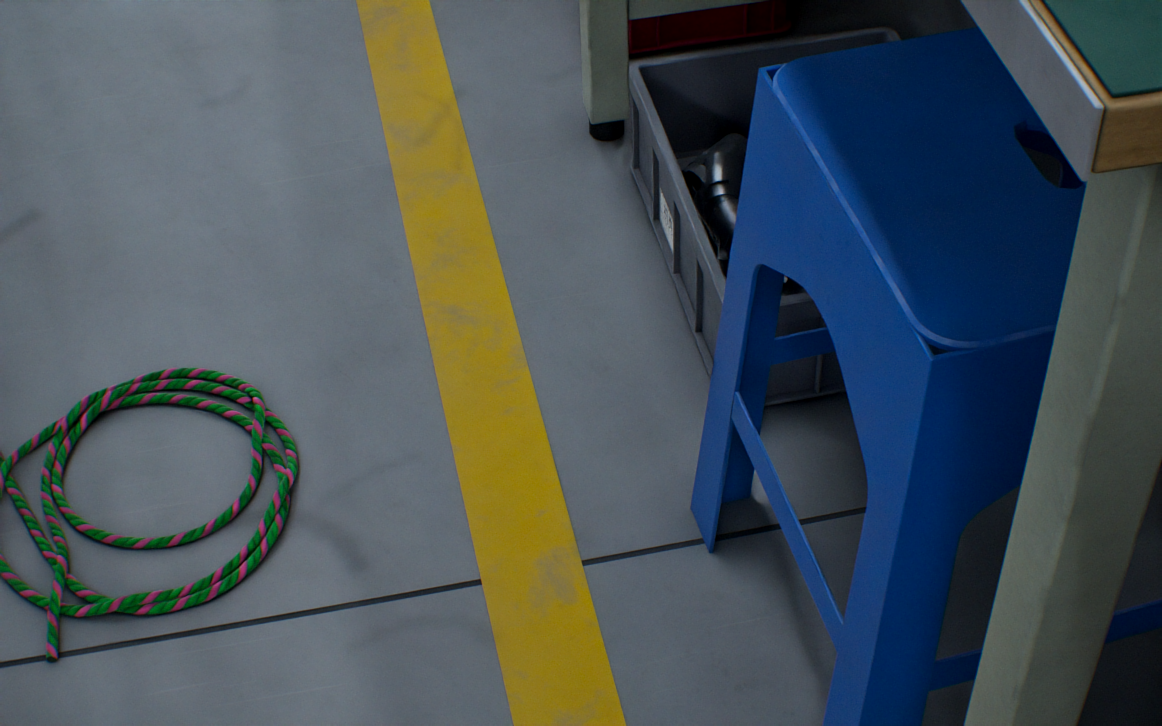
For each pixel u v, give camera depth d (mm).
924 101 1051
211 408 1506
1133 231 592
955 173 1001
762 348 1286
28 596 1364
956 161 1009
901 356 938
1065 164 1223
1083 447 668
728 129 1714
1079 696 801
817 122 1039
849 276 994
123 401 1514
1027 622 757
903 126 1034
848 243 987
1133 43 527
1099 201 614
